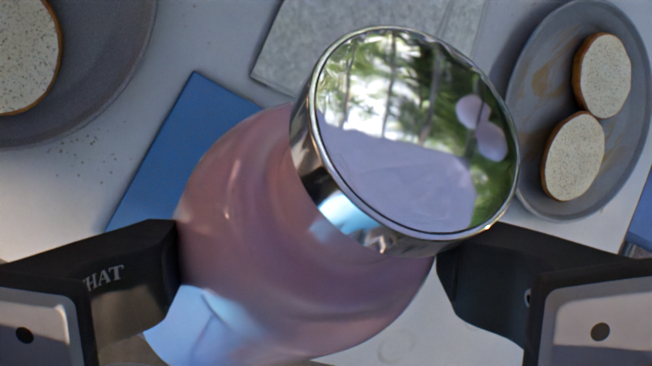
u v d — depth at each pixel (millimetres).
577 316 64
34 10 396
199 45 455
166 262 125
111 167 433
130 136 438
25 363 69
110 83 420
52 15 402
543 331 67
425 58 110
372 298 112
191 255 126
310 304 109
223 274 117
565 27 555
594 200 557
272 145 129
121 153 435
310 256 113
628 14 594
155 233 131
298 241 114
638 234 921
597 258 94
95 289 109
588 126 532
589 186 565
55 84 418
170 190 439
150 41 444
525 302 99
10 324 69
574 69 544
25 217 412
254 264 112
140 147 440
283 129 133
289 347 118
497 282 109
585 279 69
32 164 415
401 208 87
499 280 109
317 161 91
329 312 110
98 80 421
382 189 88
